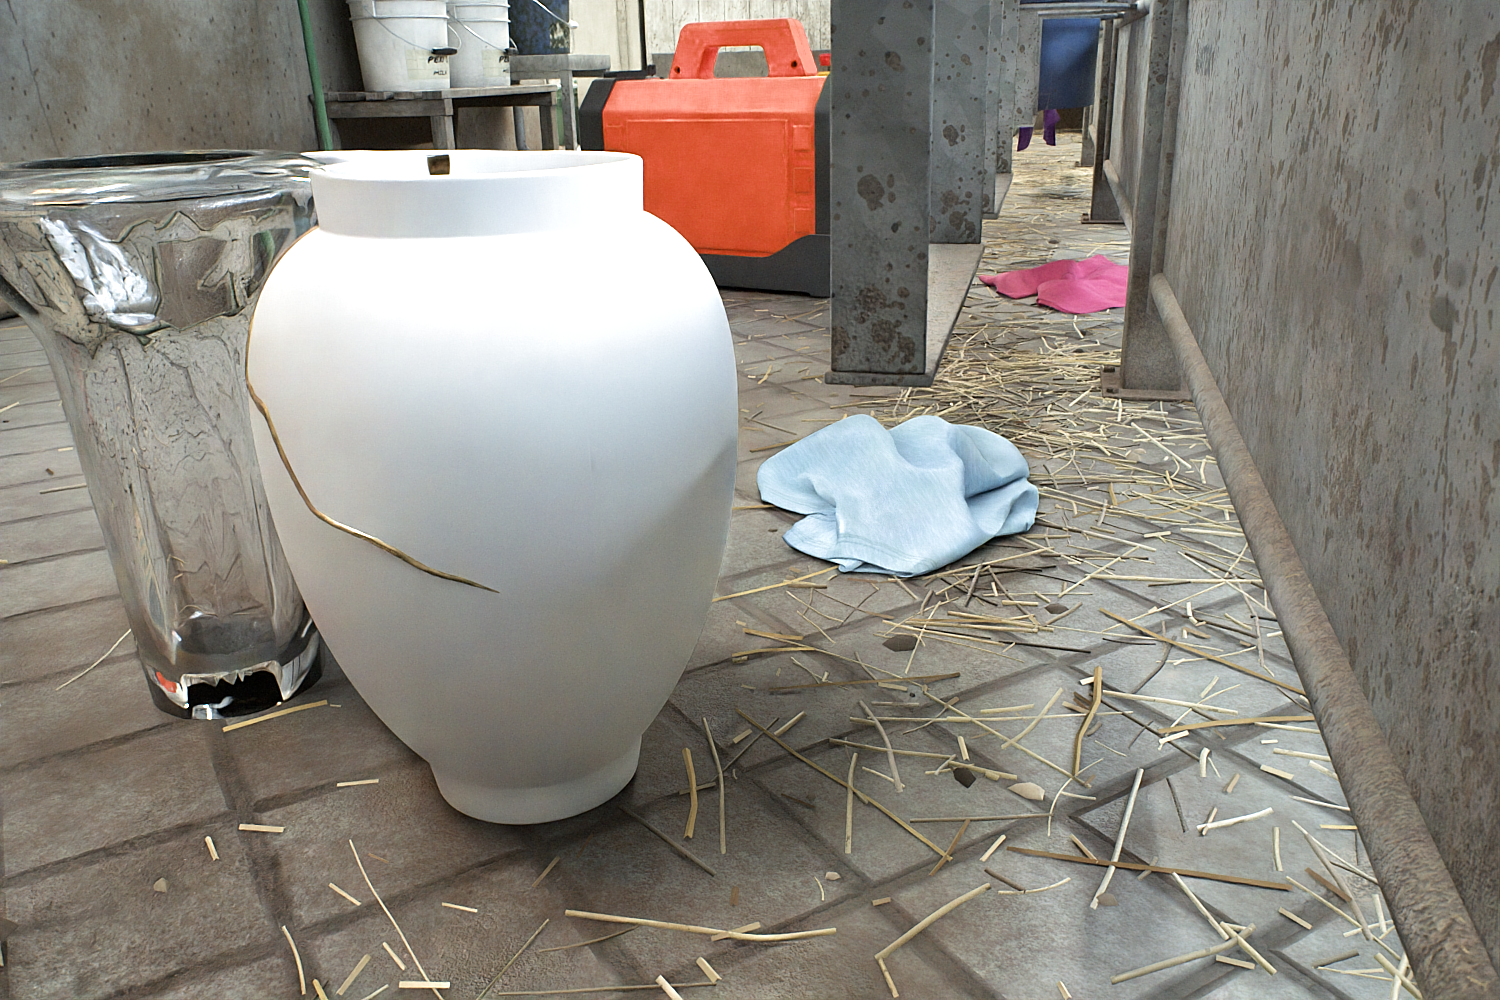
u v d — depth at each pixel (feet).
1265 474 1.958
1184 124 3.523
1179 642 2.389
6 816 1.932
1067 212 9.051
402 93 9.698
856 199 1.107
